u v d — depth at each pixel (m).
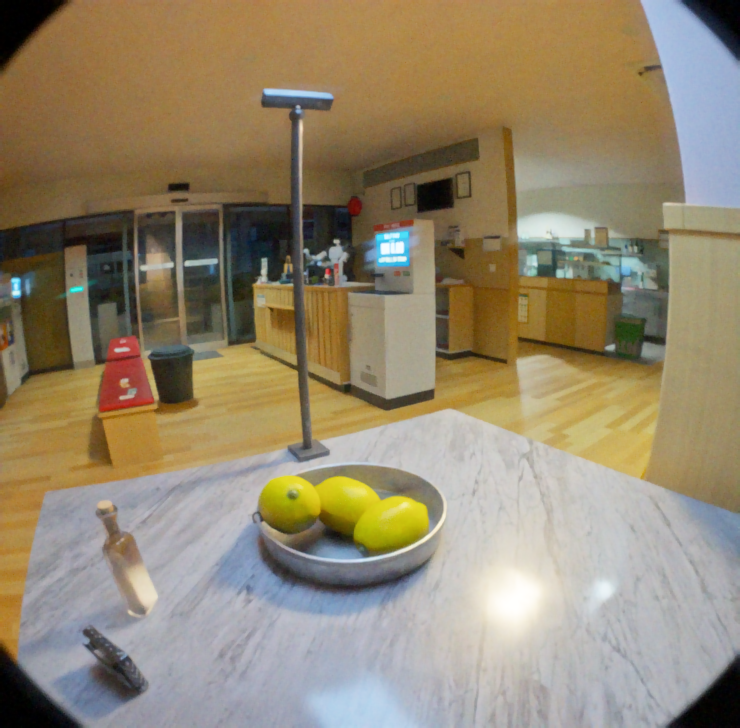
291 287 4.471
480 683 0.270
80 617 0.301
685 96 0.442
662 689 0.202
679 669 0.215
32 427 2.805
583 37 1.946
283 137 4.675
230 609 0.367
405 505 0.455
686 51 0.400
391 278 3.563
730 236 0.434
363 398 3.658
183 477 0.654
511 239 4.535
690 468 0.535
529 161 5.766
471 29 2.131
